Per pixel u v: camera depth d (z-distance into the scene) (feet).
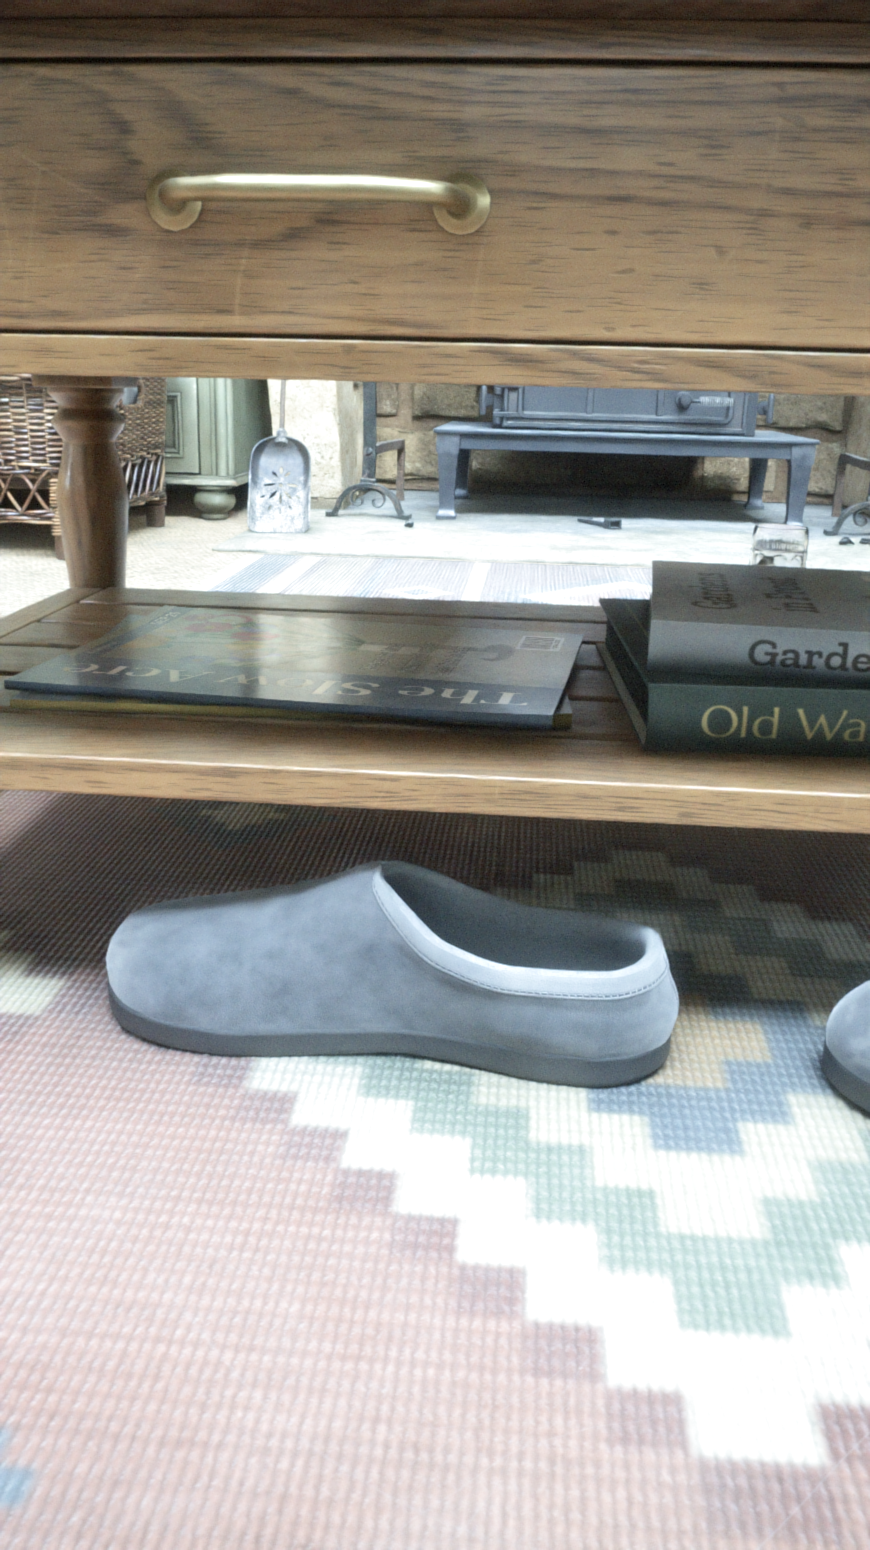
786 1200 1.532
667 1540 1.070
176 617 2.578
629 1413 1.205
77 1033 1.879
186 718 1.989
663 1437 1.178
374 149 1.347
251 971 1.801
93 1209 1.482
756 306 1.365
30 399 6.407
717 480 10.548
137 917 1.939
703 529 8.440
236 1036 1.812
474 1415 1.199
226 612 2.643
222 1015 1.806
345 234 1.377
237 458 8.756
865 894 2.477
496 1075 1.796
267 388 9.601
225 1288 1.359
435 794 1.731
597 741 1.898
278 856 2.597
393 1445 1.162
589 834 2.770
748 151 1.317
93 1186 1.525
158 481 8.165
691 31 1.286
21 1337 1.280
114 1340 1.280
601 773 1.742
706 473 10.533
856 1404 1.221
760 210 1.334
